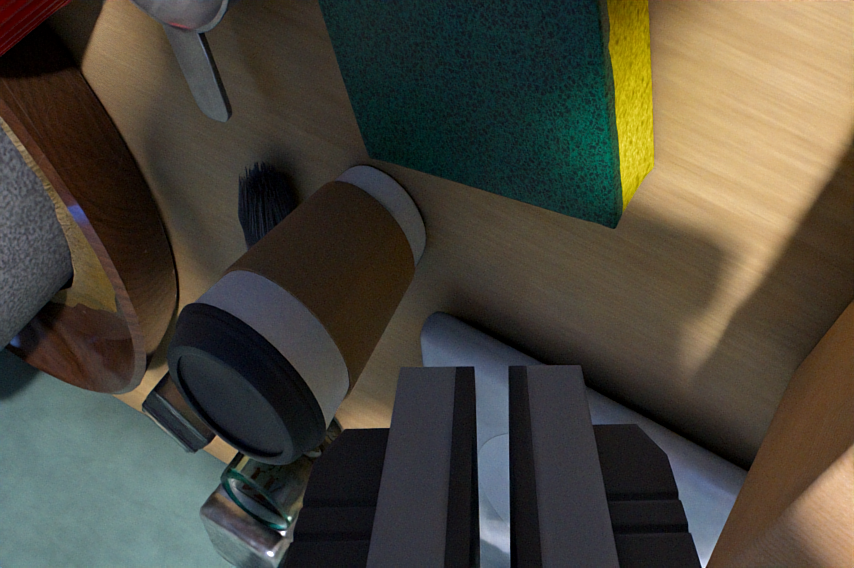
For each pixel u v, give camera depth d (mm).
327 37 315
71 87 399
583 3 216
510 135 262
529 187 275
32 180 447
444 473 63
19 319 487
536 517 59
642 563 62
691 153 274
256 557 555
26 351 609
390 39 257
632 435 76
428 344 385
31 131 381
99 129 413
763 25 233
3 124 426
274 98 354
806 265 283
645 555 63
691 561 63
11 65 374
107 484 696
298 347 307
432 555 56
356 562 62
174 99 387
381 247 337
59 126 393
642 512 67
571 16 221
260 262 314
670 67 256
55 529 675
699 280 311
